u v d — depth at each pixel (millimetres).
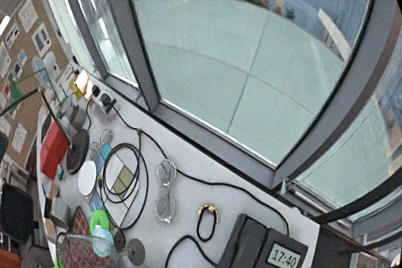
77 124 421
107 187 321
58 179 342
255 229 209
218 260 242
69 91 629
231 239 235
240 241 207
